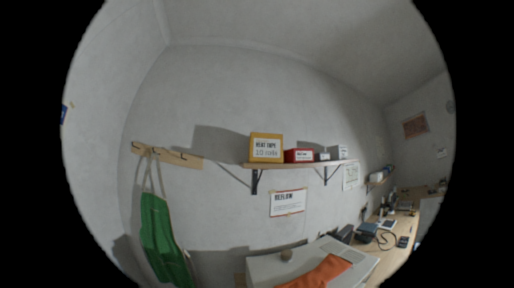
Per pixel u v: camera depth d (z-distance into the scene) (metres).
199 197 0.408
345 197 0.576
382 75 0.721
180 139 0.466
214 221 0.384
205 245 0.317
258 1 0.418
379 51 0.487
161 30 0.445
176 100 0.515
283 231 0.432
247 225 0.412
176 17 0.418
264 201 0.473
